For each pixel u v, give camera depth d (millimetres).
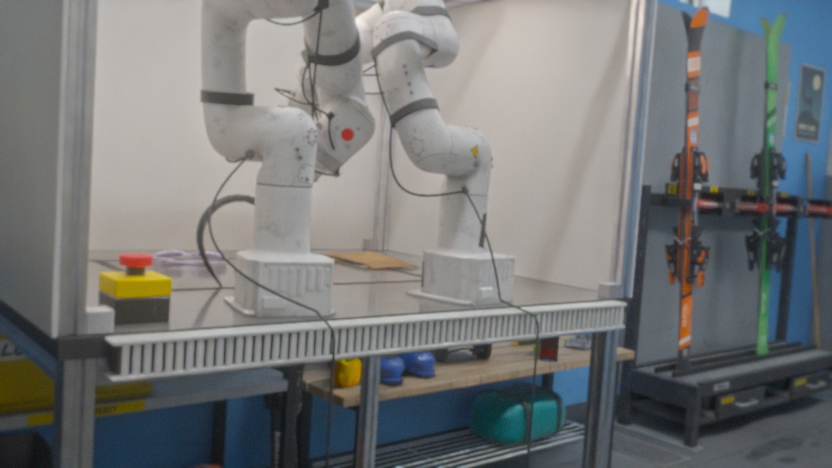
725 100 4248
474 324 1225
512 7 1749
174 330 965
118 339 906
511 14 1751
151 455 2406
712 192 3694
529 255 1704
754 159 4200
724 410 3605
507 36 1761
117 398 1904
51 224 884
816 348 4479
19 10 1008
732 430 3778
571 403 3671
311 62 1195
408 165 2032
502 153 1770
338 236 2036
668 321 4104
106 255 1613
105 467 2320
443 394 3151
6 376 1739
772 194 4144
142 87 1699
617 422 3750
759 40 4410
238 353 986
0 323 1157
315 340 1056
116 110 1671
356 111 1235
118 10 1654
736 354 4095
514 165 1741
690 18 3731
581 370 3695
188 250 1795
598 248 1562
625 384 3718
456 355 2901
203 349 958
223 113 1152
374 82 2058
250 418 2610
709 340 4379
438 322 1180
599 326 1414
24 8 987
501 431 2868
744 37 4308
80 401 923
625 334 3719
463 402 3226
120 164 1687
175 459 2457
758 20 4395
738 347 4333
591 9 1580
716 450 3469
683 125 4020
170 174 1754
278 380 2164
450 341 1198
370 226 2093
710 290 4336
